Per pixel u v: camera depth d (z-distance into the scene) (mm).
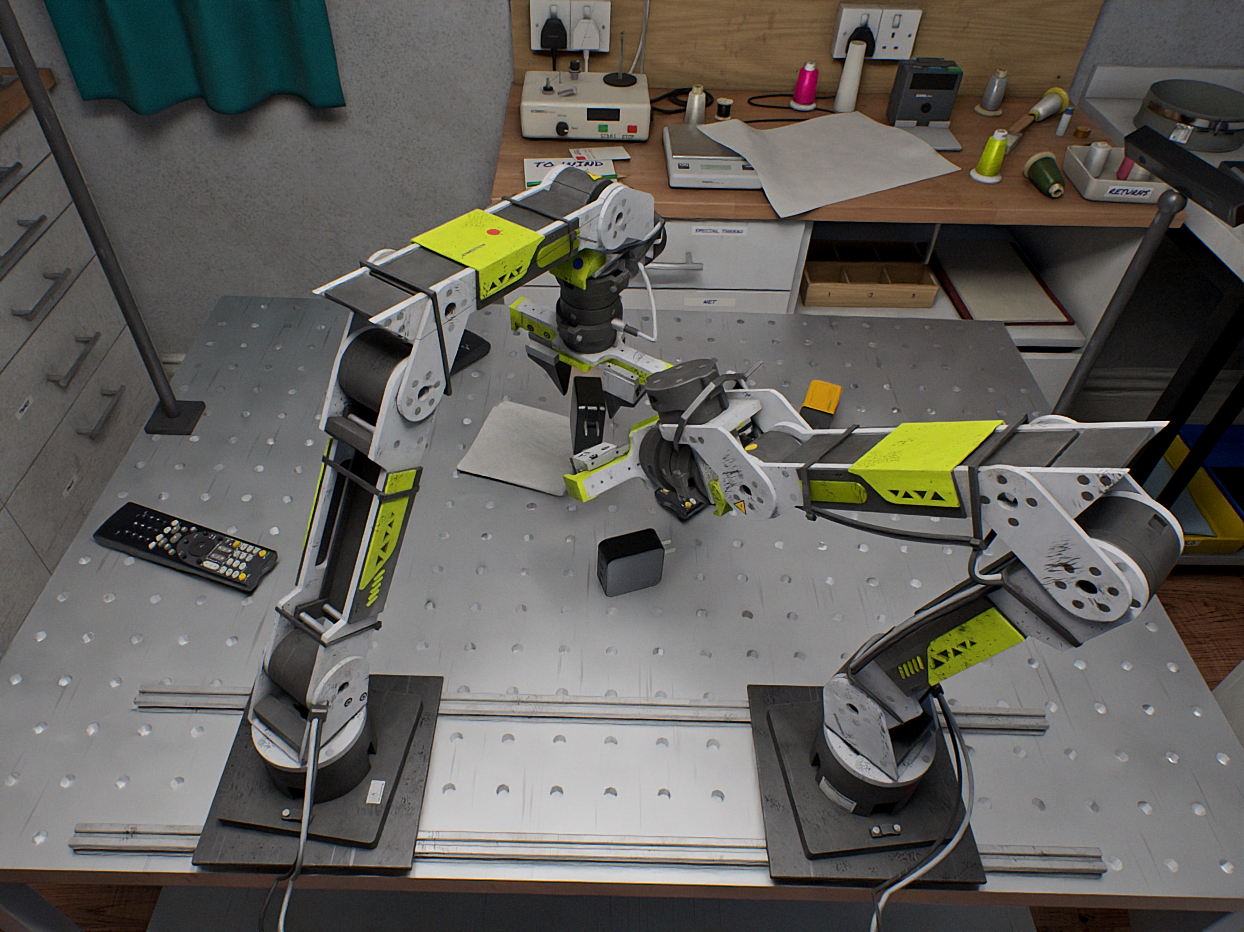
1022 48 1637
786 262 1430
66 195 1744
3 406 1561
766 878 753
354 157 1809
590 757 829
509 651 913
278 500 1060
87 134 1767
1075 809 807
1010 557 570
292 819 732
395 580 976
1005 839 784
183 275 2002
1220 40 1671
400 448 630
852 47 1546
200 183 1845
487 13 1617
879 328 1369
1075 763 840
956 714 856
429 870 749
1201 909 777
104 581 963
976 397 1249
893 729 735
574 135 1467
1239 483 2047
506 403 1202
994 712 855
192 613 935
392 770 771
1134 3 1622
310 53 1556
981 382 1275
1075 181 1410
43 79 1635
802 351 1318
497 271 625
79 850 745
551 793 812
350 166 1823
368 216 1904
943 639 582
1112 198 1374
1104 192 1367
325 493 664
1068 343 1596
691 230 1386
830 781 750
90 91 1618
